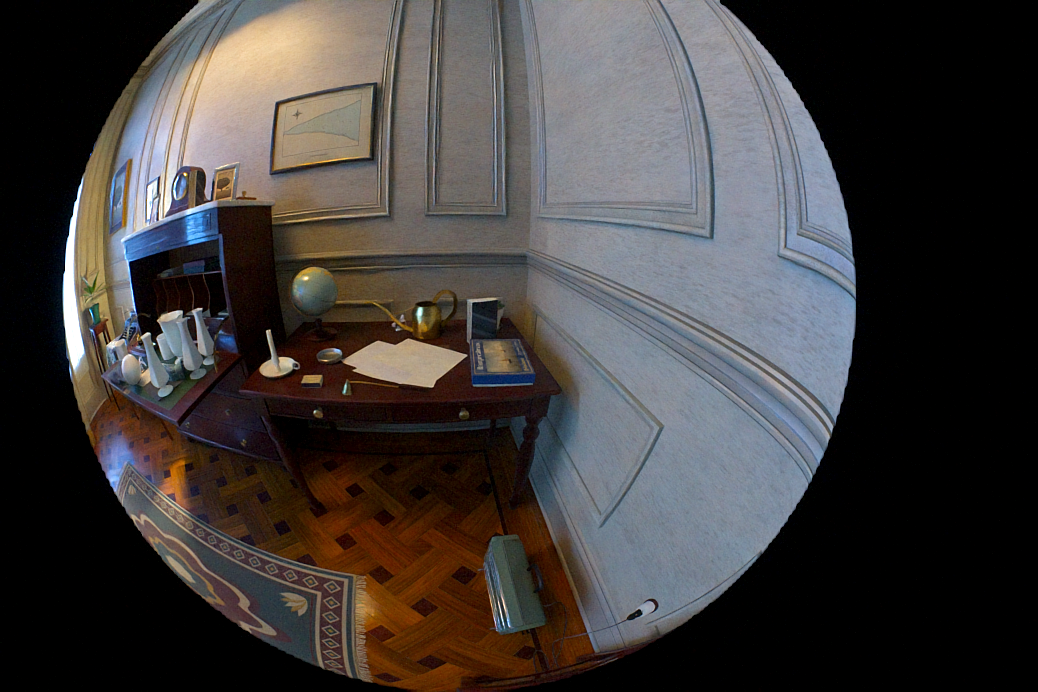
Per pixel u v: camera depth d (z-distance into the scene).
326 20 0.870
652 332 0.533
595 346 0.807
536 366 0.953
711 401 0.347
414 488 1.183
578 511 0.767
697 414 0.377
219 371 0.757
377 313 1.405
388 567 0.723
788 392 0.153
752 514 0.124
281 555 0.627
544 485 1.066
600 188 0.728
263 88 0.963
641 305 0.557
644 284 0.578
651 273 0.550
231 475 0.969
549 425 1.113
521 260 1.386
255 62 0.878
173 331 0.690
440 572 0.723
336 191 1.213
